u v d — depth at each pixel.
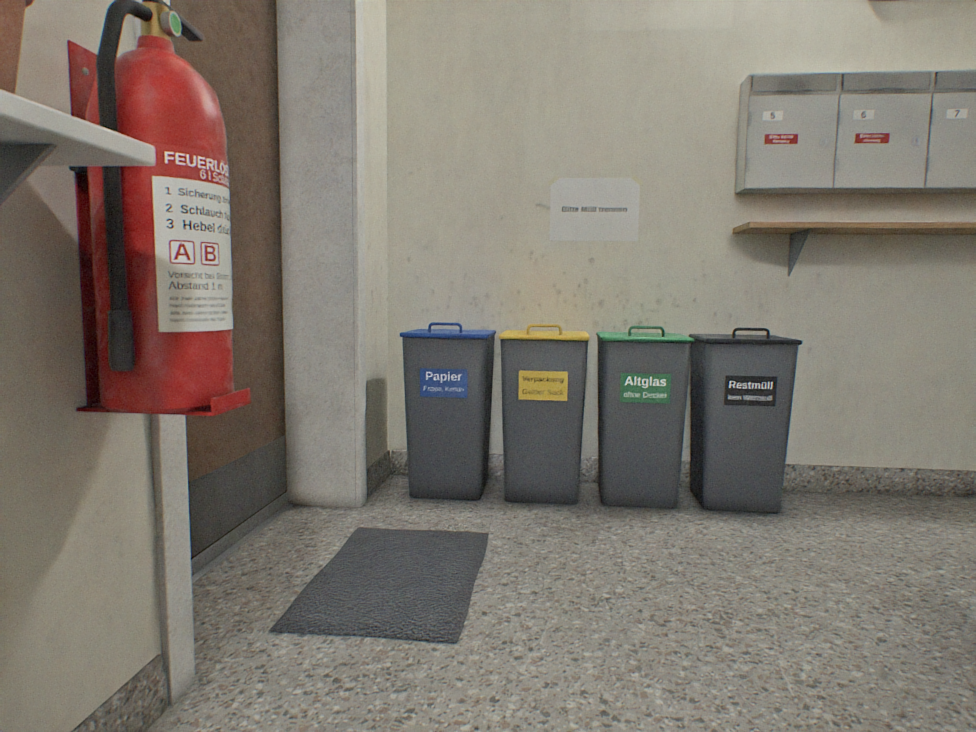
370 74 2.115
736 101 2.205
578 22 2.225
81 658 0.879
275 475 1.997
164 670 1.051
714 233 2.256
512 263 2.331
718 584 1.544
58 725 0.841
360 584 1.496
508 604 1.430
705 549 1.759
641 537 1.840
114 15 0.757
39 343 0.795
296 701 1.081
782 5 2.161
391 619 1.337
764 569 1.633
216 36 1.604
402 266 2.369
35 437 0.793
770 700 1.100
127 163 0.672
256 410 1.863
